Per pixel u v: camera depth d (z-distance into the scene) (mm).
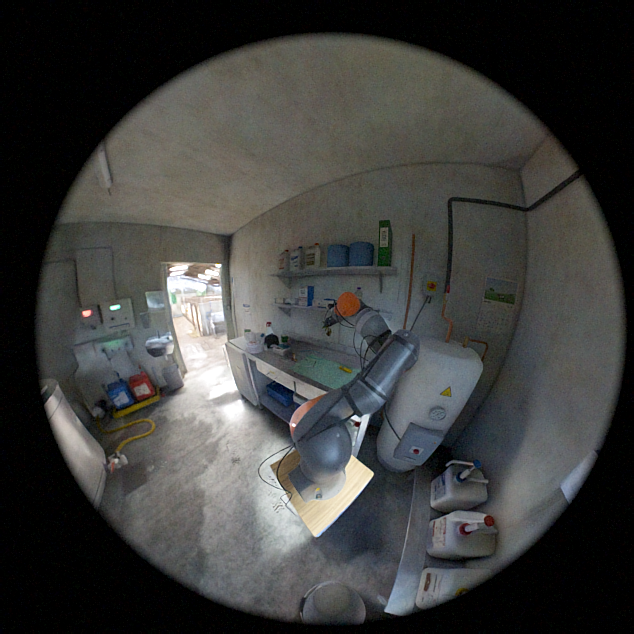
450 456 861
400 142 469
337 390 418
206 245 1775
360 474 456
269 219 1478
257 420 1360
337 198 1015
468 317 762
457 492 369
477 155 324
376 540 363
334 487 365
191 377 1837
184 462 648
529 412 316
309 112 318
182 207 907
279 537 371
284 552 283
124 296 851
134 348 1037
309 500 338
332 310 812
